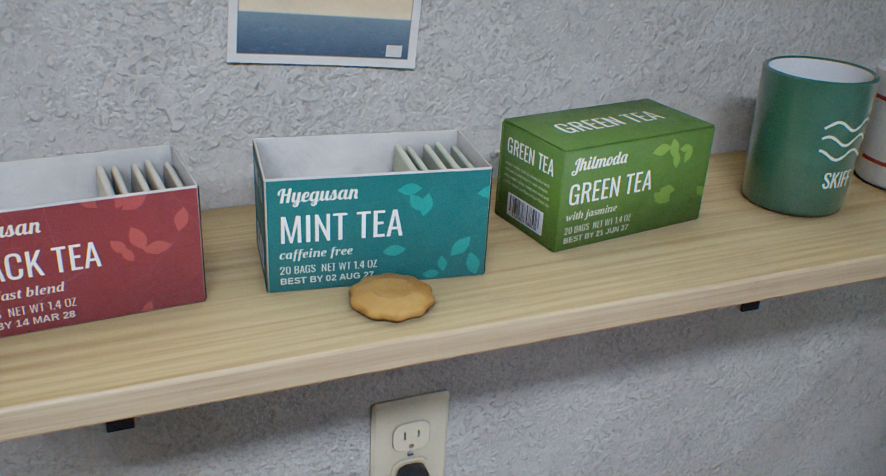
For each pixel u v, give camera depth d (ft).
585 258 1.850
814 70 2.166
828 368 3.109
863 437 3.369
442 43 2.049
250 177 2.008
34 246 1.441
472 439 2.606
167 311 1.583
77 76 1.781
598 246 1.906
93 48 1.770
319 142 1.789
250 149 1.981
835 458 3.357
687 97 2.381
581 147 1.791
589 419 2.759
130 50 1.798
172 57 1.835
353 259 1.671
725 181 2.293
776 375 3.016
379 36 1.974
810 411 3.174
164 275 1.562
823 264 1.876
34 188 1.621
